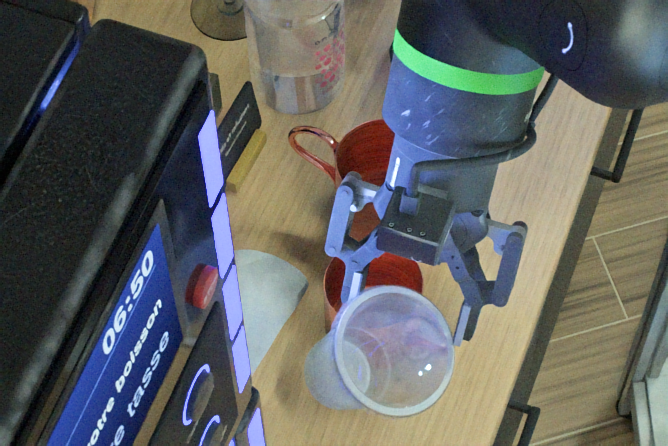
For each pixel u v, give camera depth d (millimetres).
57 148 743
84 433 751
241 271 1414
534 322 1448
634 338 2224
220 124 1465
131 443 834
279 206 1509
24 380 684
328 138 1430
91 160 739
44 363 691
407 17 1041
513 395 1862
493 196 1511
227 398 1015
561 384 2414
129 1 1635
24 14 781
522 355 1430
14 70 764
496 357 1427
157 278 788
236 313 974
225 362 979
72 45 780
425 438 1389
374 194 1139
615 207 2568
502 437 1924
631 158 2615
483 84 1029
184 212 804
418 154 1081
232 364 1008
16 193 731
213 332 928
